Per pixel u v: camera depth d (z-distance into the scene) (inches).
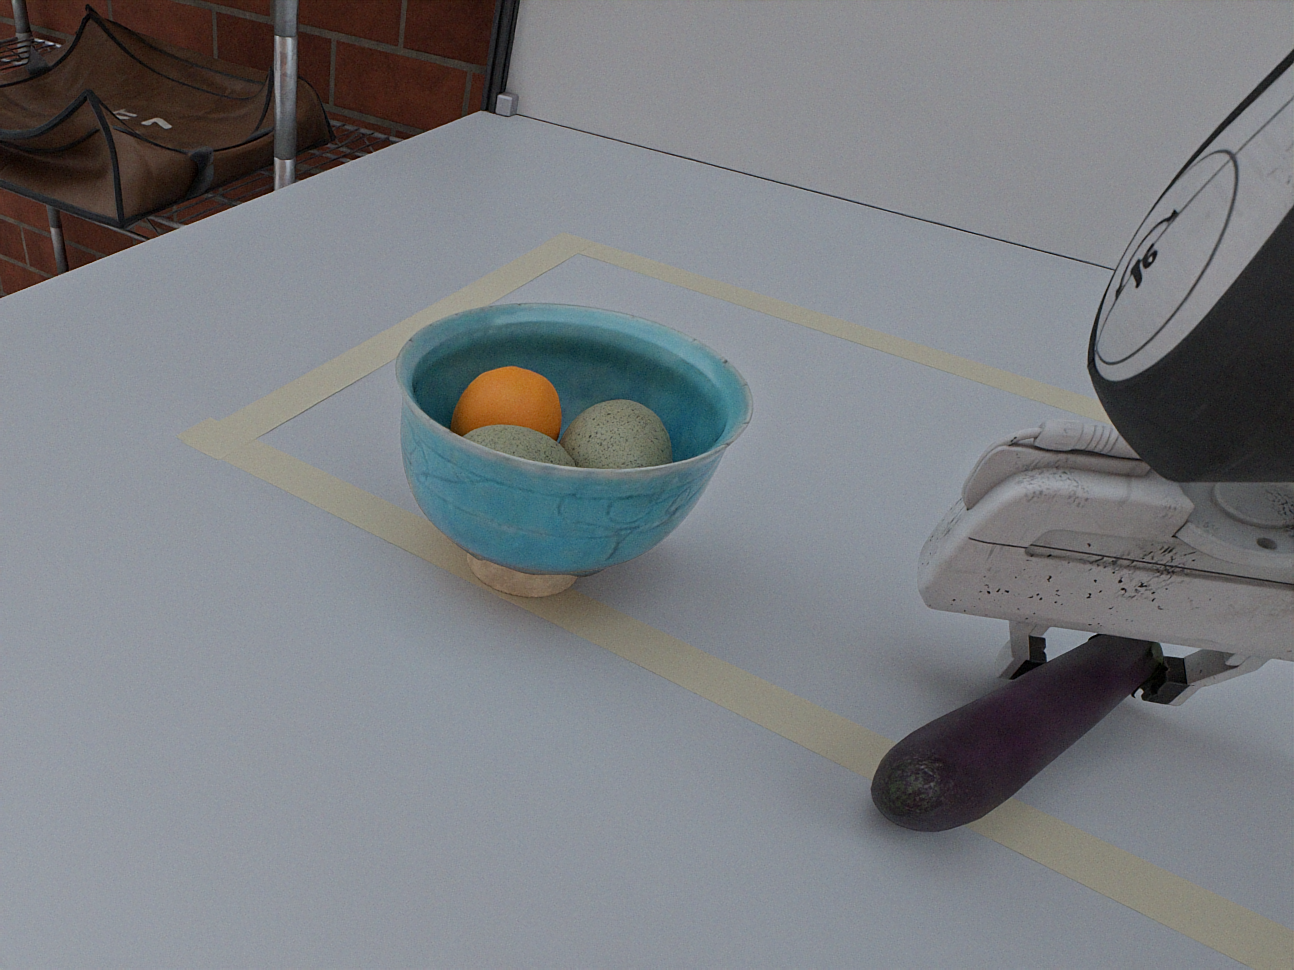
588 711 18.09
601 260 31.72
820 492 23.15
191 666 18.58
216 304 28.80
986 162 32.88
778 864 15.91
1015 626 17.32
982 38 31.11
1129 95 29.81
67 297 28.81
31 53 54.81
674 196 35.76
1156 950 15.04
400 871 15.59
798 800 16.82
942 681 18.92
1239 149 8.76
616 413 18.12
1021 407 26.14
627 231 33.42
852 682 18.83
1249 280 8.49
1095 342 10.56
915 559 21.50
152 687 18.17
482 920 15.04
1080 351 28.43
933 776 14.53
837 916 15.27
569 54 38.96
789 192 36.38
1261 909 15.60
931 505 22.92
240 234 32.27
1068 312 30.17
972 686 18.85
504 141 39.26
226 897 15.17
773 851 16.08
